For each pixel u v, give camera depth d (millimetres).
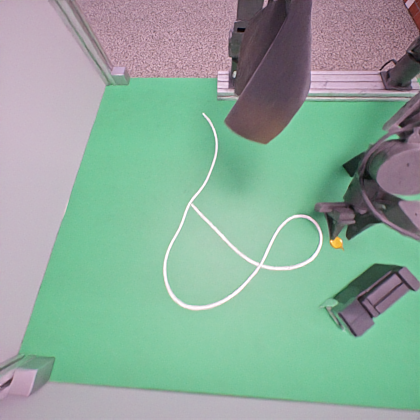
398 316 321
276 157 438
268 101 155
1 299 292
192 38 1708
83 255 373
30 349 321
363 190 244
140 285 351
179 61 1605
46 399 271
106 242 381
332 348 308
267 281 347
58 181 389
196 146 456
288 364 303
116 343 320
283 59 126
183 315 332
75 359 314
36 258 347
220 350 312
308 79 151
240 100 160
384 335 312
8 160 296
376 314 277
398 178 205
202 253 368
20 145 313
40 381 289
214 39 1693
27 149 324
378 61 1530
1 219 289
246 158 440
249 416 258
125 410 259
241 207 398
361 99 481
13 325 311
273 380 296
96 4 1953
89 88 472
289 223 383
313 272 349
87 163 449
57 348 320
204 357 310
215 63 1582
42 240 358
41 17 342
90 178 434
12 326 309
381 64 1516
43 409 255
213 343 316
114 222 395
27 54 319
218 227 385
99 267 365
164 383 299
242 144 454
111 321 332
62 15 376
